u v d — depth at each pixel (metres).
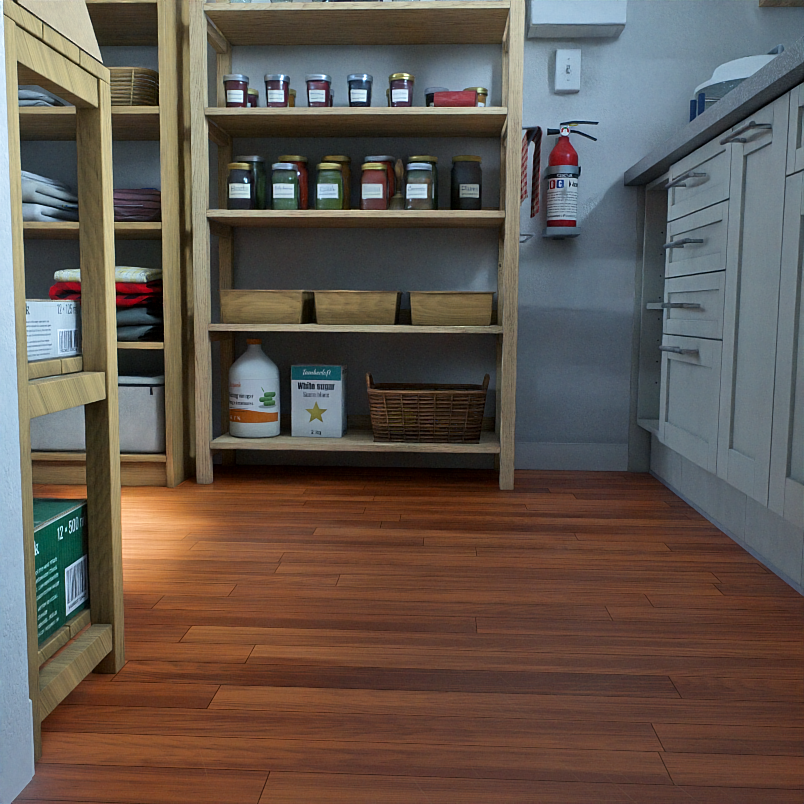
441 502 2.251
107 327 1.134
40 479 2.435
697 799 0.892
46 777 0.922
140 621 1.382
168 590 1.534
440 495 2.336
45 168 2.710
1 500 0.847
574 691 1.142
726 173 1.789
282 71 2.643
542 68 2.604
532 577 1.627
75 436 2.419
